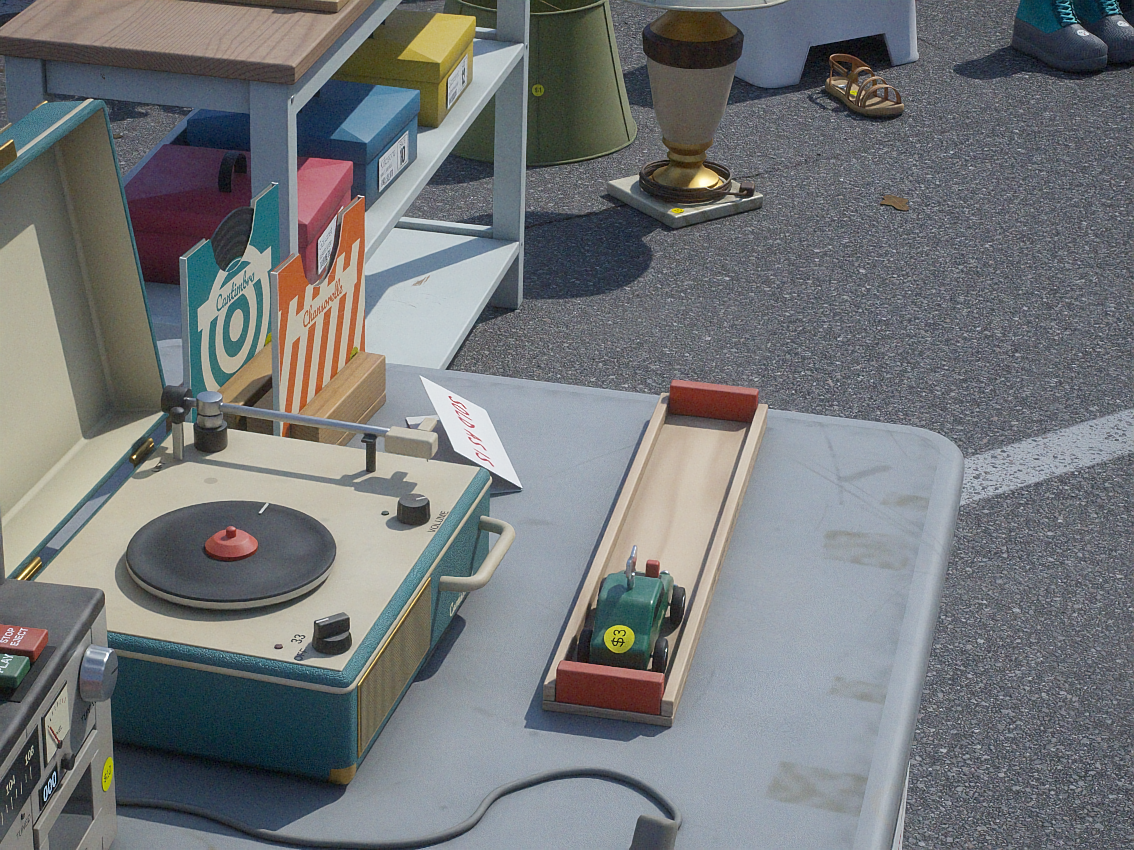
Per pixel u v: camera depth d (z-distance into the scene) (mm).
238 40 3103
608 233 4741
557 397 2425
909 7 5574
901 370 4268
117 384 2154
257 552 1936
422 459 2102
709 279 4572
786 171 5038
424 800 1852
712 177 4858
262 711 1843
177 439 2077
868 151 5145
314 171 3442
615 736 1930
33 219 2043
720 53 4692
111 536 1978
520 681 1993
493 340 4325
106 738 1753
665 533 2186
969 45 5736
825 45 5709
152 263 3347
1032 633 3549
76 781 1692
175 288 3345
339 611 1891
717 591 2121
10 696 1597
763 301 4495
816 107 5359
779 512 2241
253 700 1841
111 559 1947
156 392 2147
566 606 2093
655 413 2351
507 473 2269
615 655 1965
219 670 1837
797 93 5431
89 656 1684
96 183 2083
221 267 2288
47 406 2059
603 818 1839
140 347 2134
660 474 2279
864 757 1915
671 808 1842
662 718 1941
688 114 4752
